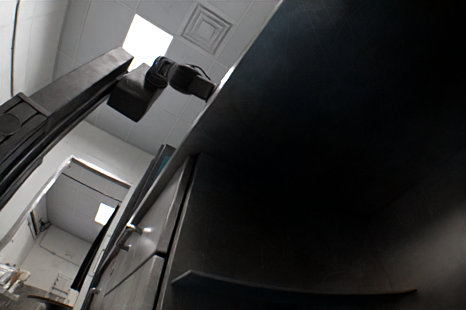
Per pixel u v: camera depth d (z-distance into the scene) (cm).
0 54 160.3
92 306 58.0
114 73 74.0
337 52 31.2
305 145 39.8
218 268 24.7
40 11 192.9
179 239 25.0
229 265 25.8
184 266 22.6
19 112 38.0
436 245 35.3
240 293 21.6
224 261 25.9
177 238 25.0
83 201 432.8
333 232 43.1
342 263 36.9
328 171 43.7
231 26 254.6
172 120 319.1
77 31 250.4
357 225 50.2
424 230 39.5
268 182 44.4
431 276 31.7
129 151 329.5
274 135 38.5
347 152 41.1
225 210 32.8
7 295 229.3
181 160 41.3
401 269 38.2
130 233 57.0
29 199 184.9
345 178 45.0
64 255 468.8
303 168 42.9
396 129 38.7
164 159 171.4
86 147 286.4
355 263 38.6
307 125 37.5
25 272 317.8
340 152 41.0
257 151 40.3
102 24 248.0
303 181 45.0
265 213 37.1
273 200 41.0
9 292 230.0
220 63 276.0
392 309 31.5
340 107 35.9
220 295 21.9
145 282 20.1
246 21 251.9
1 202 33.9
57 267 426.4
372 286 35.2
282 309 24.0
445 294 26.8
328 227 43.6
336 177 44.7
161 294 19.1
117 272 42.2
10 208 160.2
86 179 391.2
